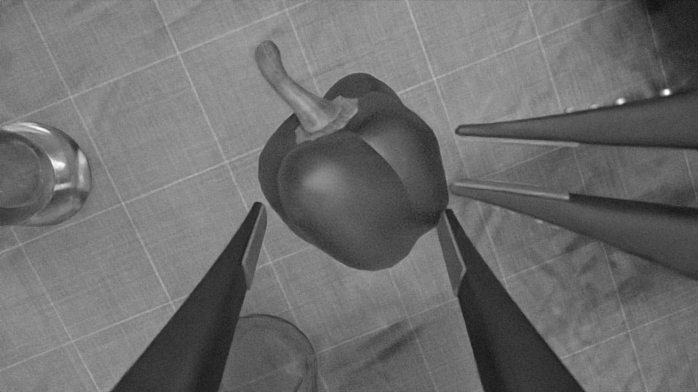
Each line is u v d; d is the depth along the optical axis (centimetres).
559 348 27.5
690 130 9.5
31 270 25.0
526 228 26.2
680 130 9.6
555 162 25.7
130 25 23.4
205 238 25.3
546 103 25.1
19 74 23.5
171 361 9.5
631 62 25.1
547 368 9.9
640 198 26.3
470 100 24.9
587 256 26.7
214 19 23.6
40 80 23.6
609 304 27.2
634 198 26.3
